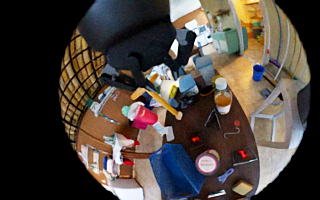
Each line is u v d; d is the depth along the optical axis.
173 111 0.355
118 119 1.249
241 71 1.109
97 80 0.772
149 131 1.534
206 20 2.636
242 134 0.172
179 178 0.140
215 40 1.802
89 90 0.553
